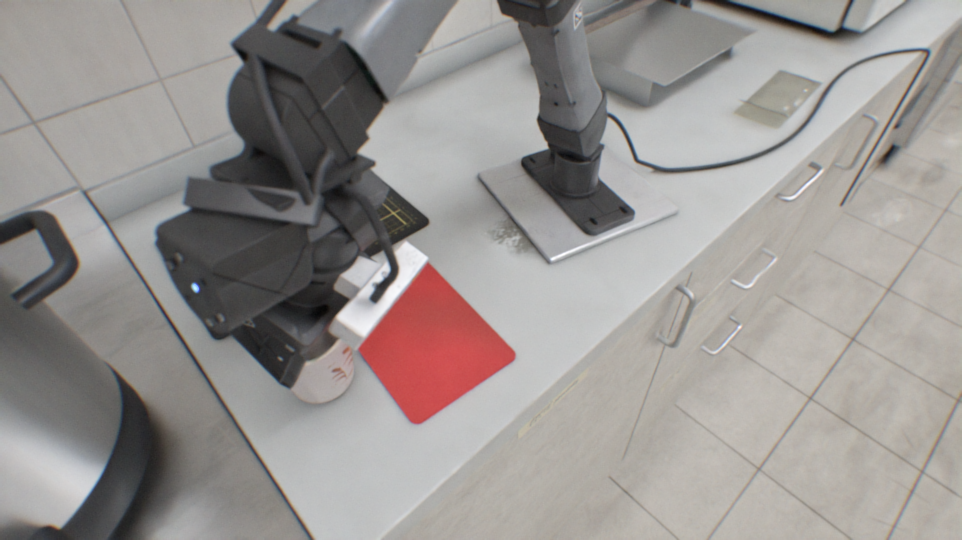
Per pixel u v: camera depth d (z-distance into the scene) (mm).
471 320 605
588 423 858
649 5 1097
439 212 741
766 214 966
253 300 308
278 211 299
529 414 550
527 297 632
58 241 382
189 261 291
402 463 494
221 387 552
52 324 404
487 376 554
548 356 574
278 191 306
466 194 767
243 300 302
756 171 797
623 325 616
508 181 772
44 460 374
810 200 1219
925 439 1441
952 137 2444
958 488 1350
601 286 643
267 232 302
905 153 2361
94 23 625
